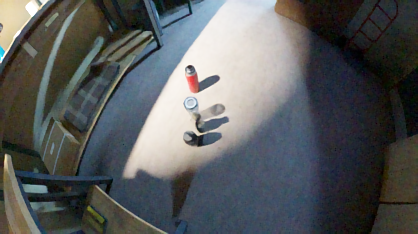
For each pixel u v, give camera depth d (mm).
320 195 687
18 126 373
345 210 594
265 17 1364
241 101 962
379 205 460
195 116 654
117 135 886
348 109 919
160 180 780
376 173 648
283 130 879
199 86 962
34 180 201
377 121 850
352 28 980
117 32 1108
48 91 655
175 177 788
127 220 528
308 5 1051
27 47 179
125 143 865
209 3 1485
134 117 935
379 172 642
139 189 753
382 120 848
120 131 897
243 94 981
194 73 790
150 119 927
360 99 956
